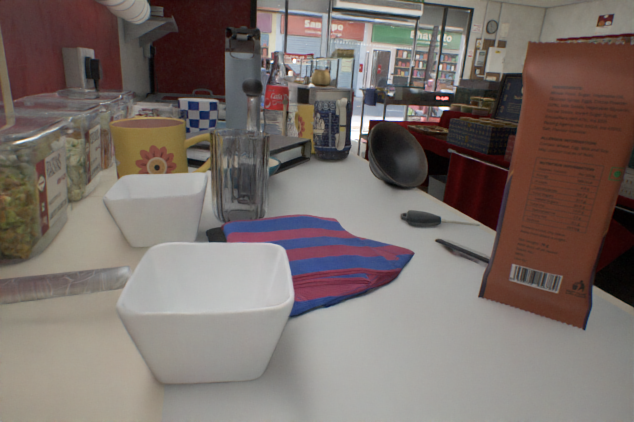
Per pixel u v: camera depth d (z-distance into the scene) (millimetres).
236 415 212
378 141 706
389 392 234
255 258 288
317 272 334
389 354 266
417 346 276
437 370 254
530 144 281
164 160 486
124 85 1730
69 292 274
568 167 272
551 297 306
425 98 3605
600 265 1387
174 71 2713
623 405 236
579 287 290
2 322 278
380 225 497
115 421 208
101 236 423
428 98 3596
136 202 374
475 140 2116
